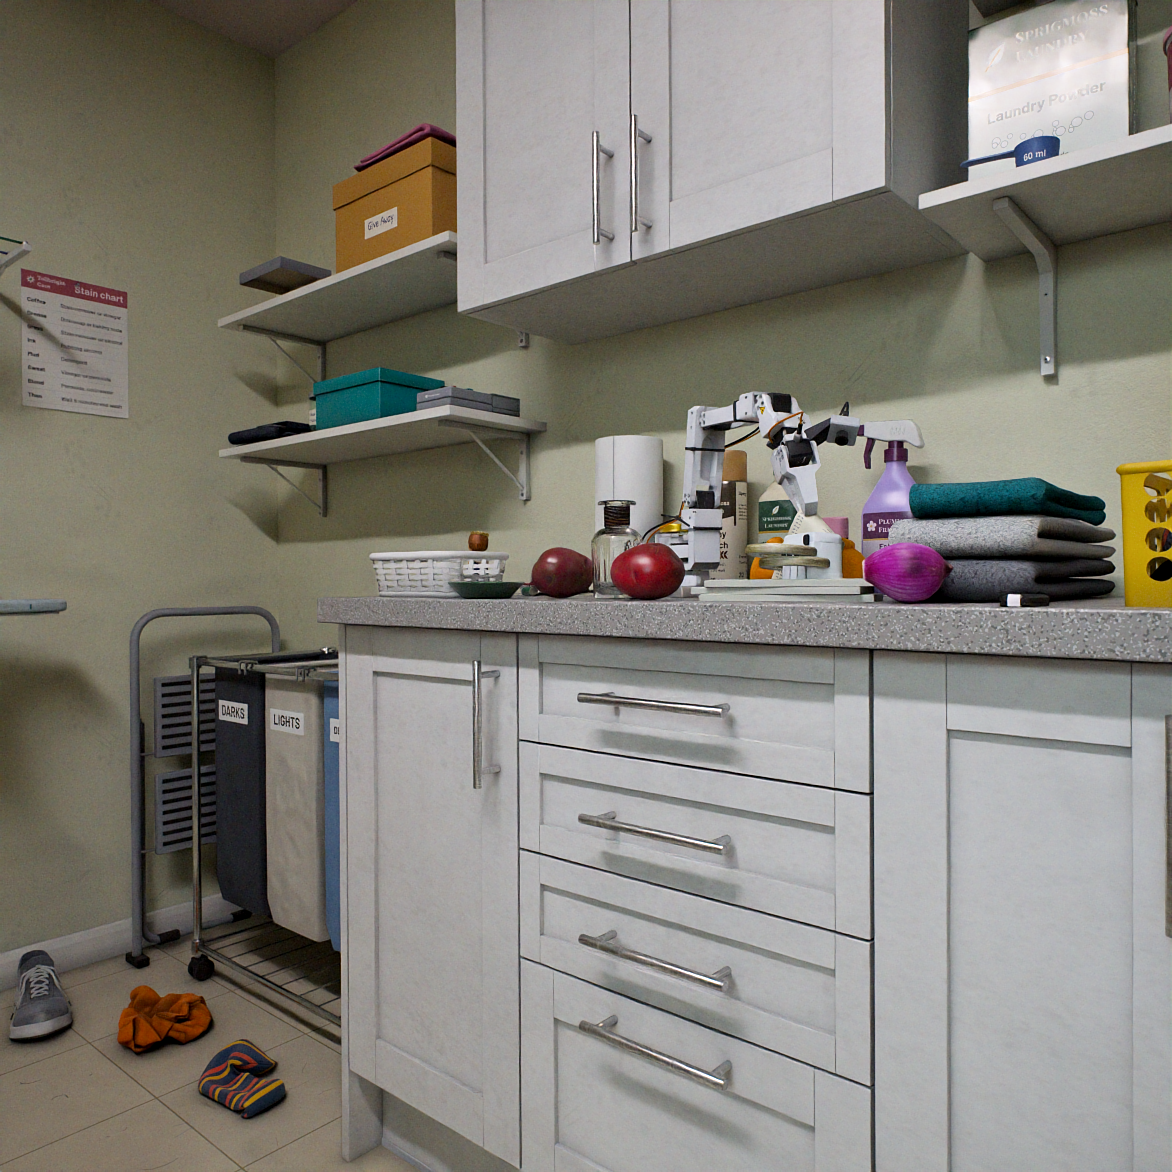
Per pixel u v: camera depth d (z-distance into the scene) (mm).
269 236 2611
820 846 930
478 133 1607
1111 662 750
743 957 991
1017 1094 808
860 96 1146
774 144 1235
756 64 1252
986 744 823
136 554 2330
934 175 1250
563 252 1477
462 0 1631
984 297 1349
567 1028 1161
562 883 1154
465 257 1632
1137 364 1221
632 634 1026
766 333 1587
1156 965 731
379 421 1870
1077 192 1102
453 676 1287
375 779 1415
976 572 910
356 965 1445
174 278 2404
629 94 1387
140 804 2234
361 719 1431
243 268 2551
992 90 1204
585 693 1073
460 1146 1384
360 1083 1481
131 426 2321
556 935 1172
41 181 2164
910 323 1422
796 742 947
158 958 2265
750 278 1468
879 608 838
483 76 1601
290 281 2312
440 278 1944
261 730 2019
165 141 2386
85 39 2238
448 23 2127
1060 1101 785
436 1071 1323
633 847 1079
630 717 1090
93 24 2252
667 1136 1059
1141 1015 738
